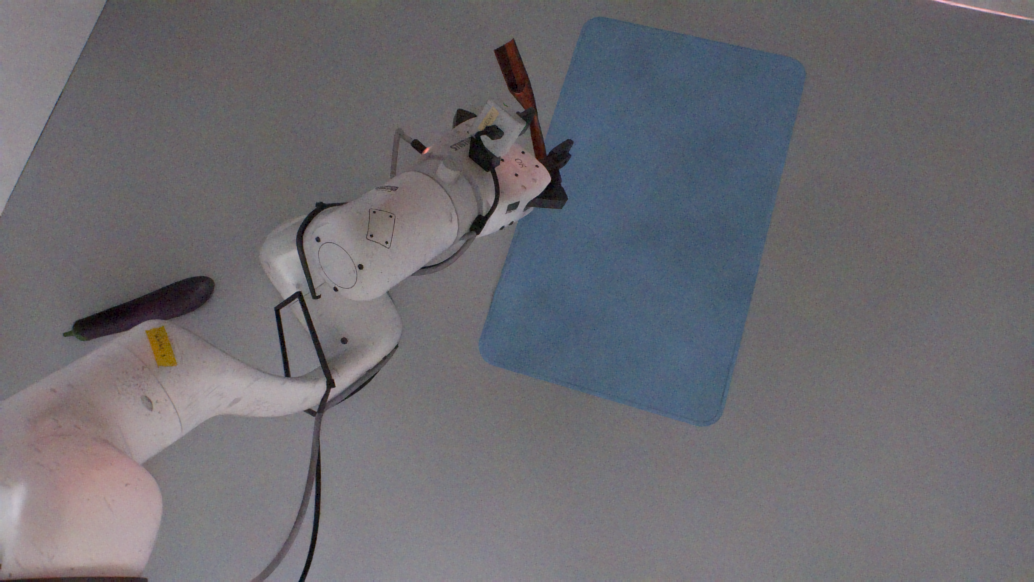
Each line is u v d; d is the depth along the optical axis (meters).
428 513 1.003
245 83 1.197
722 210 1.074
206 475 1.041
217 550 1.014
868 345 1.010
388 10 1.210
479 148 0.669
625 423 1.011
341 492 1.019
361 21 1.209
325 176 1.143
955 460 0.964
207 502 1.031
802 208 1.067
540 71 1.158
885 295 1.025
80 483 0.431
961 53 1.107
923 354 1.001
